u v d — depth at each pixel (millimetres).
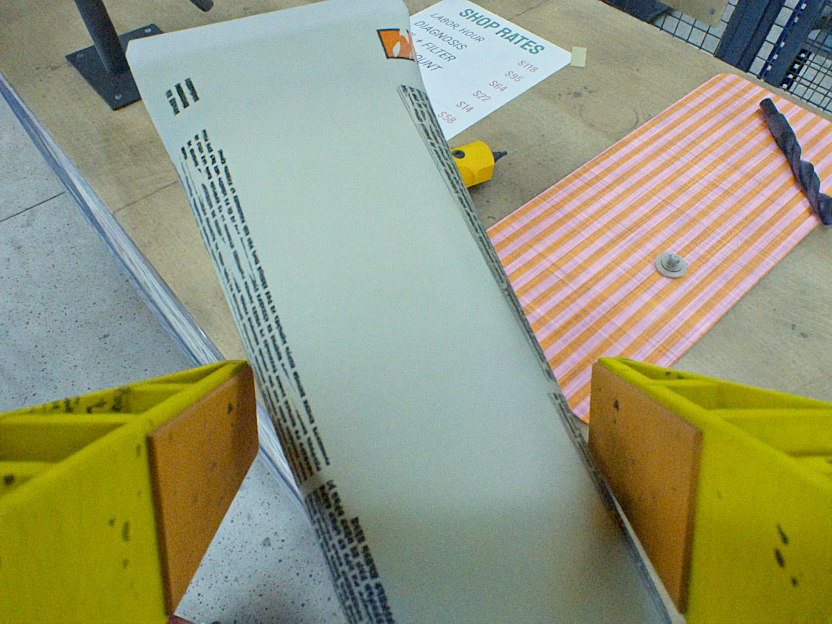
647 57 730
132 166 605
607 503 81
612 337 485
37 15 775
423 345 85
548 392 88
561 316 497
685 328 491
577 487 79
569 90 689
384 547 74
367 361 84
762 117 658
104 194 581
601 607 70
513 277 521
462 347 86
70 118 650
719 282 520
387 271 91
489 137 637
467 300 91
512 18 785
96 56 712
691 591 66
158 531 65
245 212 99
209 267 528
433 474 76
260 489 1363
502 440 79
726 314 503
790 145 613
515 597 69
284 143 104
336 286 90
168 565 66
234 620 1205
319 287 90
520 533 72
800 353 481
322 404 83
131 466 60
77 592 50
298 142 104
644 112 666
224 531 1308
